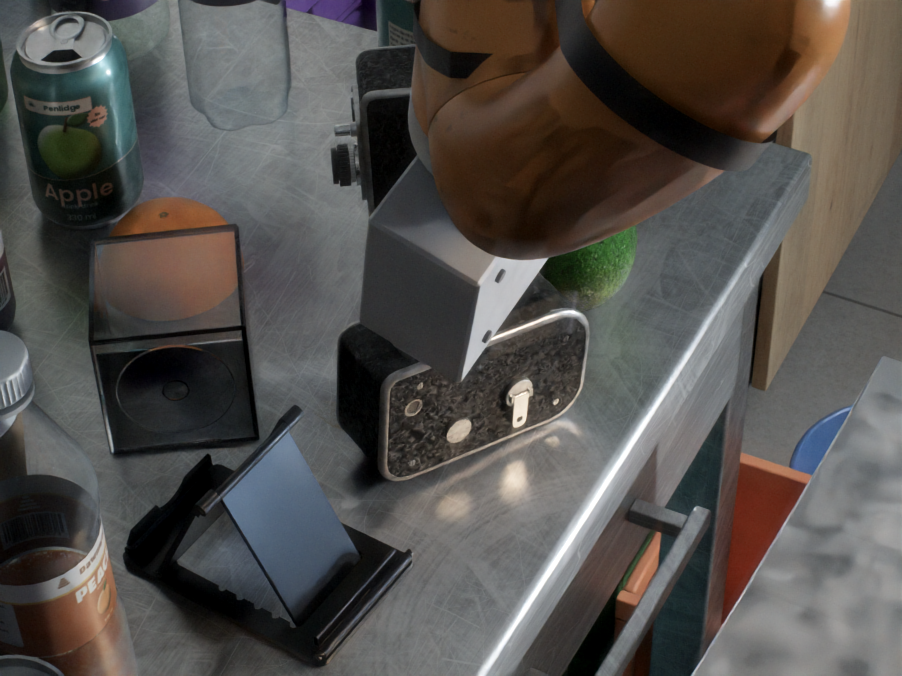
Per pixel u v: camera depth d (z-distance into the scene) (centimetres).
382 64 103.3
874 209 250.2
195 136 119.3
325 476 98.0
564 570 95.0
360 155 103.8
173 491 97.4
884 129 232.0
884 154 236.4
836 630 91.9
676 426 110.9
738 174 115.2
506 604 91.6
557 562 93.7
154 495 97.2
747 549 177.6
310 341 105.3
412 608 91.6
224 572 93.4
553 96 63.0
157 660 89.5
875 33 212.5
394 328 83.2
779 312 208.5
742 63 59.8
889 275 240.6
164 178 116.2
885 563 94.9
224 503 87.8
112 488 97.6
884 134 232.9
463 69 67.3
